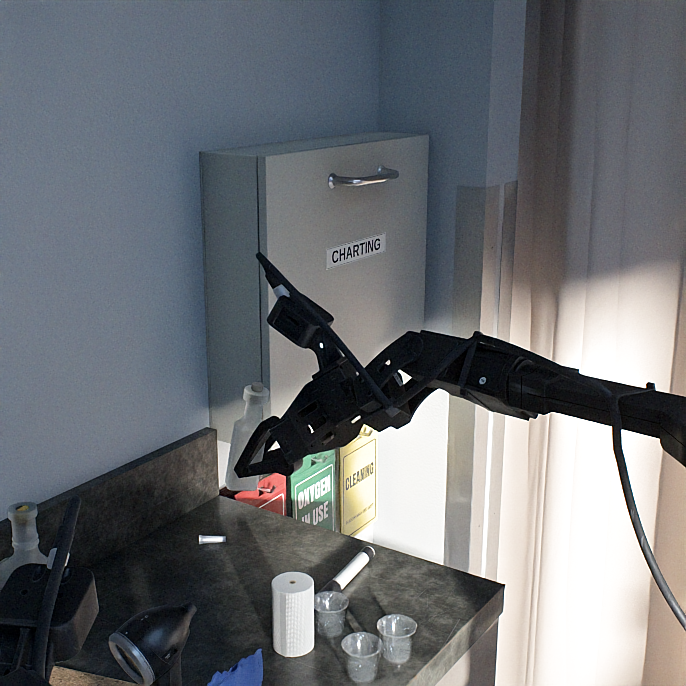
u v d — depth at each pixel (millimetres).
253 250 1265
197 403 1355
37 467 1133
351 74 1541
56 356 1131
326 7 1458
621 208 2805
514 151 1620
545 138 6173
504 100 1557
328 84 1494
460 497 1715
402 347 836
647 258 3070
